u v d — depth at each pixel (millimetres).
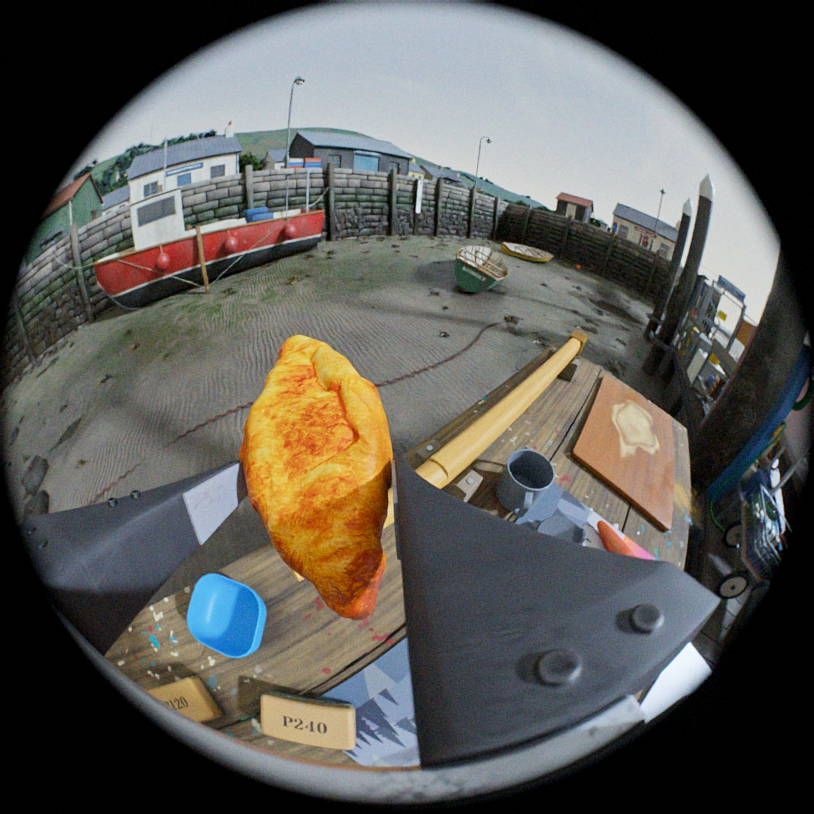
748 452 772
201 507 62
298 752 88
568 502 391
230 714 105
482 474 440
